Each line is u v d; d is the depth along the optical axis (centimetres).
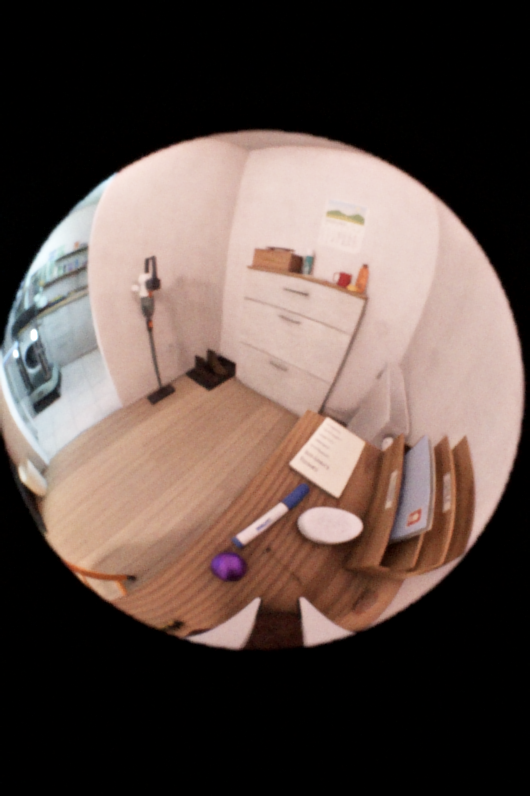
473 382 21.5
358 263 88.2
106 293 73.5
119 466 89.6
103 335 86.1
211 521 80.2
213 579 13.2
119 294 82.0
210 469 105.3
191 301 136.5
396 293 83.7
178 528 72.5
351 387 135.7
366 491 25.5
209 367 181.8
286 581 14.0
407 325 89.0
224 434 127.9
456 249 22.5
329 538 17.5
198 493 91.6
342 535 17.6
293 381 135.3
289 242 104.5
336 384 142.6
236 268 139.8
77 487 64.5
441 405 35.2
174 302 123.3
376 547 13.0
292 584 13.6
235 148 39.8
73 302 121.0
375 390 87.0
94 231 38.2
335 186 58.1
